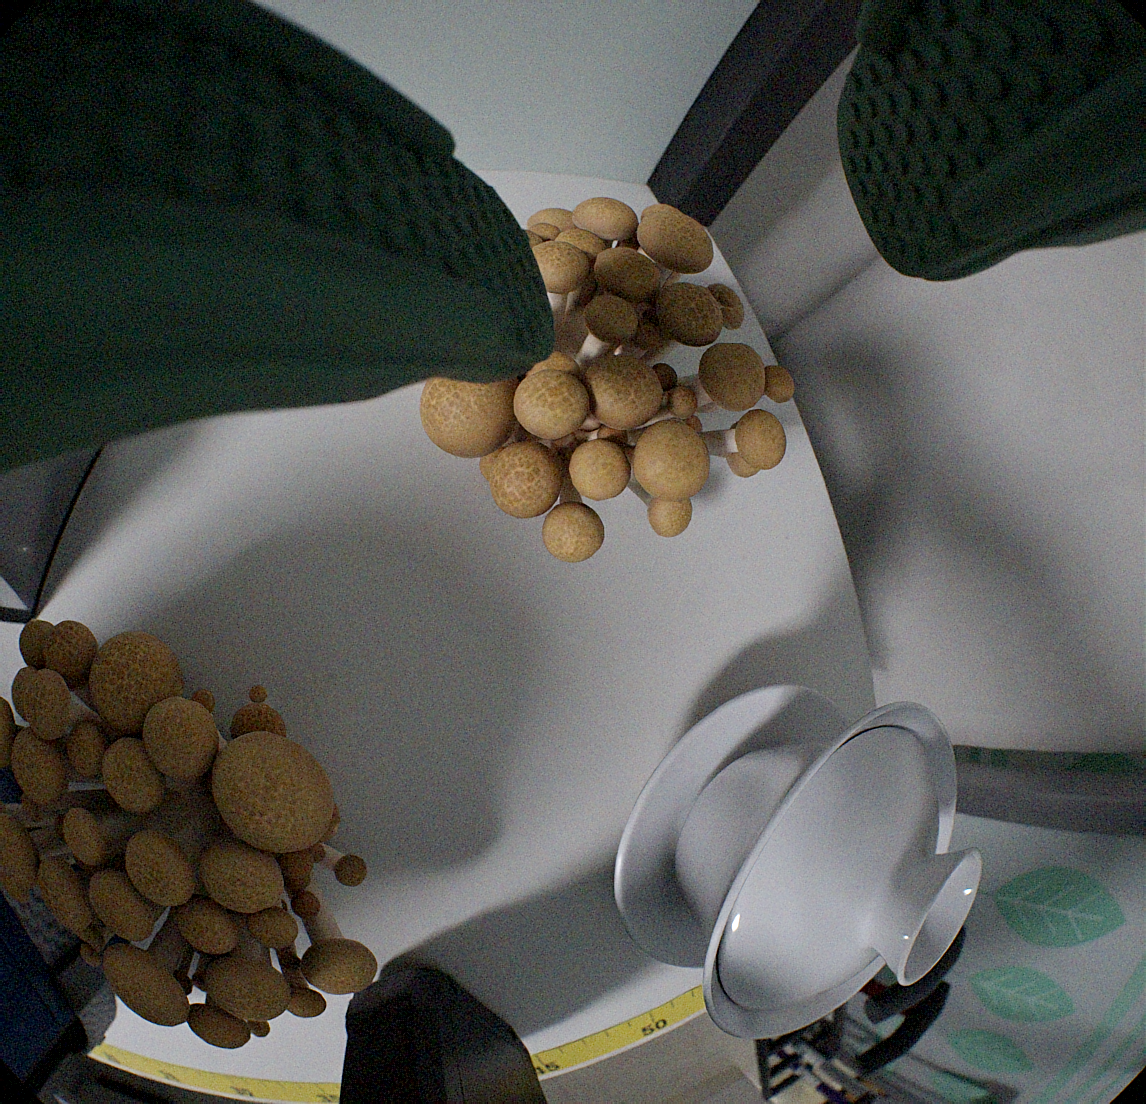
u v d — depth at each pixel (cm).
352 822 9.9
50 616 7.2
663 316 8.6
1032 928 14.3
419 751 10.9
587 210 9.4
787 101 10.5
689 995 11.2
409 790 10.6
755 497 16.2
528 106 12.6
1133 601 13.7
